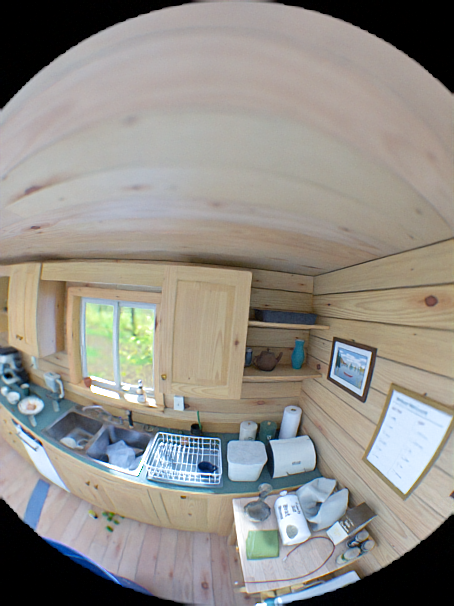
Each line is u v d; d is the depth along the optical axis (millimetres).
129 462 787
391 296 581
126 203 431
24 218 341
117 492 594
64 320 1114
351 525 222
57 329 1032
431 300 379
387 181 226
